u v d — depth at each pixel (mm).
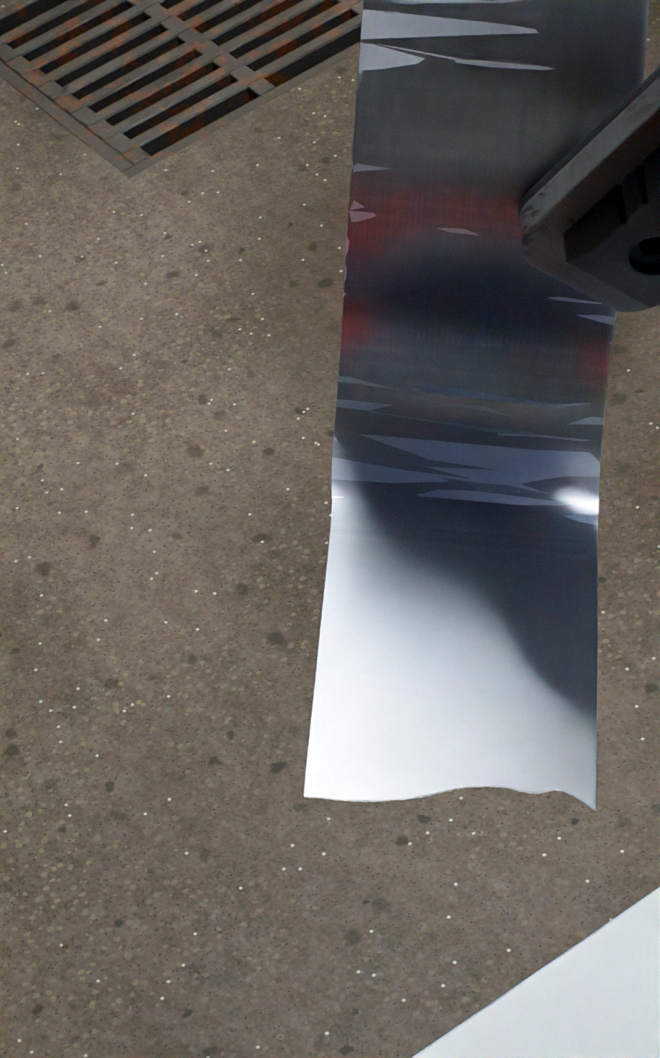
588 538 415
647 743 1884
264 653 1988
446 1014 1760
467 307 413
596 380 420
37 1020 1801
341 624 400
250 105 2419
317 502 2081
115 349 2229
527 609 404
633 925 700
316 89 2420
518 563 410
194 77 2471
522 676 394
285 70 2455
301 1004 1781
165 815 1901
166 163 2380
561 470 421
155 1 2545
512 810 1862
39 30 2550
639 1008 683
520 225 394
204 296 2257
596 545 414
